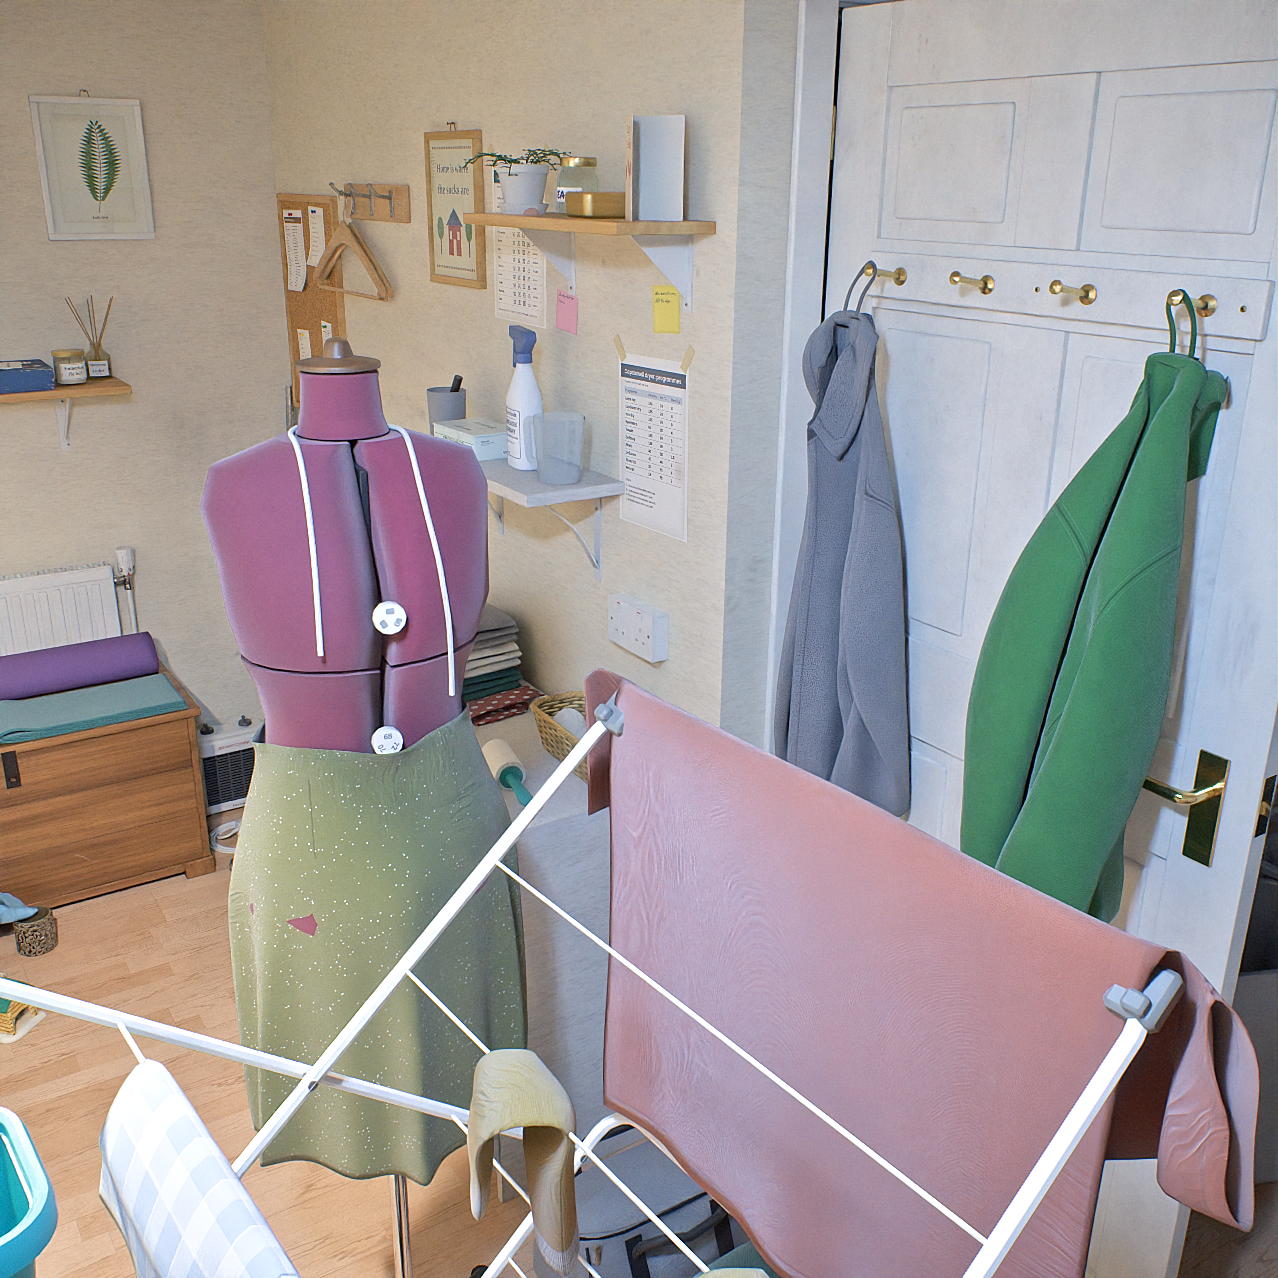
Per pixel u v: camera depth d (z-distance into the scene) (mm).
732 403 1977
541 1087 859
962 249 1762
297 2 3136
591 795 1129
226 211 3449
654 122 1899
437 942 1547
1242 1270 2195
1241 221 1427
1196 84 1448
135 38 3210
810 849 891
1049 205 1631
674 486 2144
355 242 2975
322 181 3212
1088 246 1604
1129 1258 1841
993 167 1697
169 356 3477
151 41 3232
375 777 1476
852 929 866
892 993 847
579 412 2363
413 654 1426
